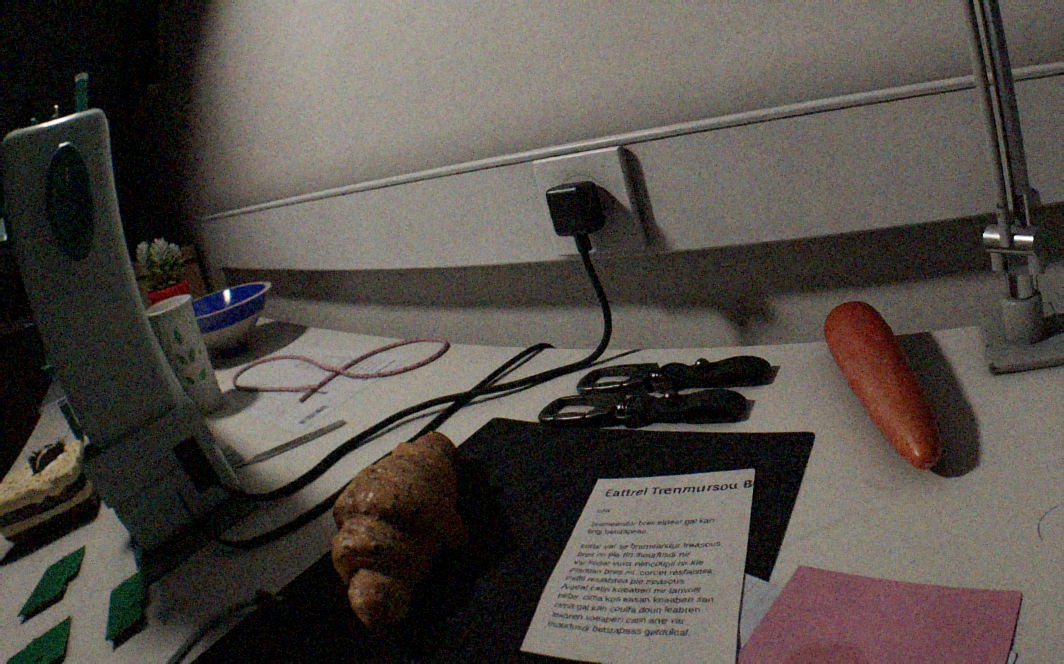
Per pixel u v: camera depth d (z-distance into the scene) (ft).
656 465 0.791
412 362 1.252
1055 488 0.614
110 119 2.248
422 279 1.610
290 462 0.641
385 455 0.748
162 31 1.882
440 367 1.221
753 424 0.903
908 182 1.195
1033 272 0.965
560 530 0.616
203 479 0.312
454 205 1.383
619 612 0.456
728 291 1.432
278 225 1.582
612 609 0.460
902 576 0.512
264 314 1.920
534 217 1.343
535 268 1.518
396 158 1.557
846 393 0.971
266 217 1.598
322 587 0.313
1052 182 1.153
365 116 1.561
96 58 1.779
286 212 1.557
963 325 1.357
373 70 1.530
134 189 2.585
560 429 0.914
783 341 1.431
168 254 1.233
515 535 0.593
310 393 0.979
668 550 0.582
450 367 1.221
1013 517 0.579
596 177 1.266
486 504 0.661
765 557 0.567
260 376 1.033
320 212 1.507
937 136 1.174
